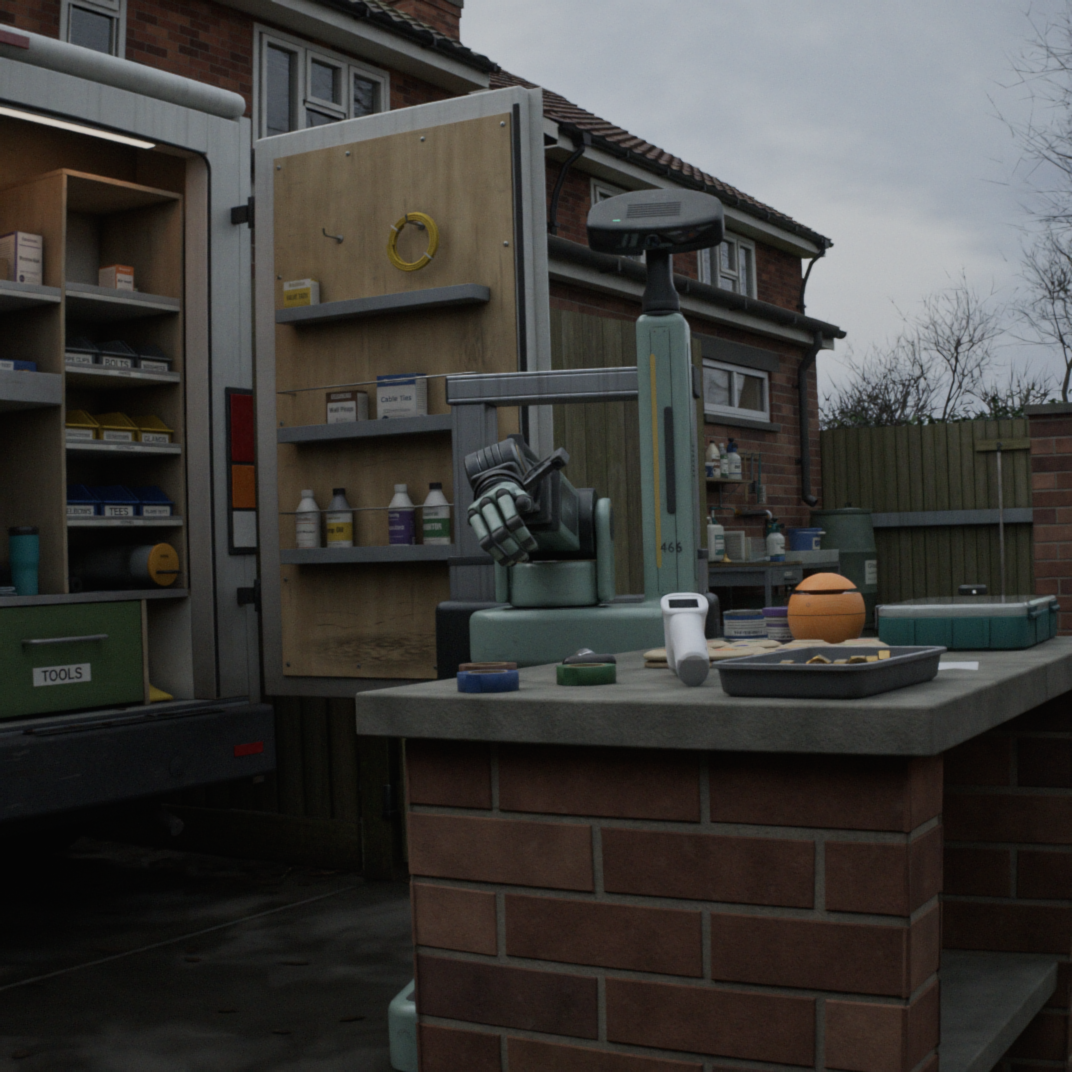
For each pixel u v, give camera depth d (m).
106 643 4.098
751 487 10.909
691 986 1.455
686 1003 1.456
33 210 4.045
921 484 11.836
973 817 2.046
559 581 2.437
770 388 11.453
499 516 1.850
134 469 4.466
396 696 1.589
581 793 1.513
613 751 1.496
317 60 12.294
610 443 5.385
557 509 2.244
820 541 11.494
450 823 1.591
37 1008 3.164
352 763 4.653
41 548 4.022
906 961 1.345
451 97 13.961
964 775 2.054
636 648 2.381
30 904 4.184
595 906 1.508
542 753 1.536
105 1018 3.107
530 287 3.923
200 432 4.352
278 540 4.290
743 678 1.438
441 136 4.012
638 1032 1.482
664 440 2.533
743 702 1.400
